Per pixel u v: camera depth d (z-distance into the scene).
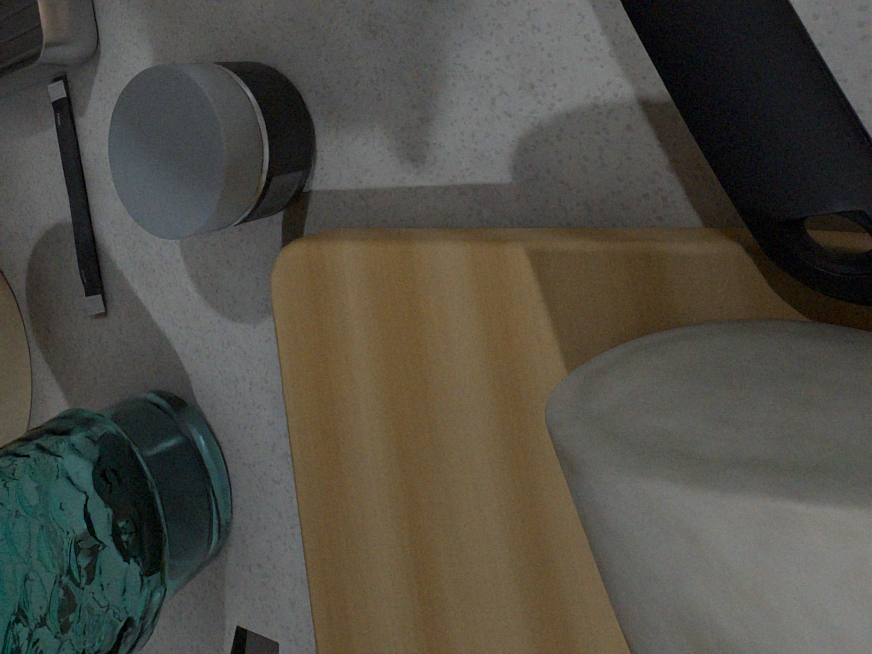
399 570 0.235
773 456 0.132
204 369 0.322
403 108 0.266
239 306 0.311
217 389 0.317
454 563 0.224
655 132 0.215
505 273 0.217
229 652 0.308
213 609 0.314
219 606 0.312
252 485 0.303
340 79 0.283
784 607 0.122
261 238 0.305
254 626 0.300
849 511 0.121
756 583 0.124
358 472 0.245
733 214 0.203
